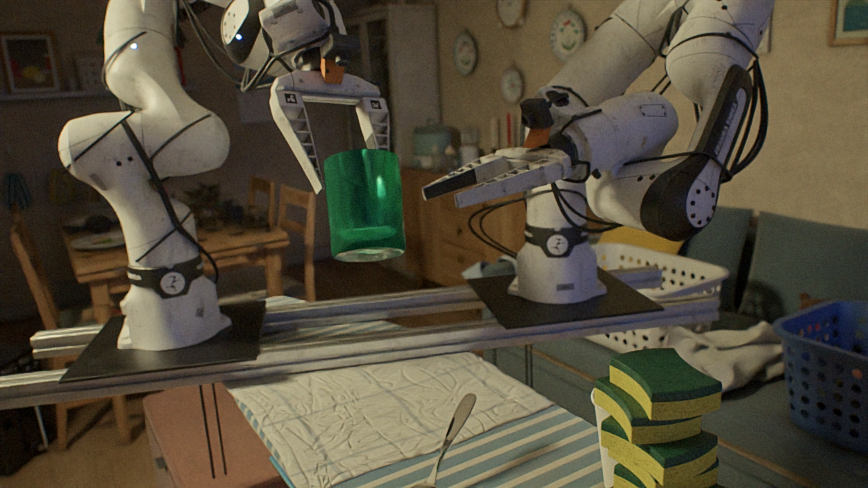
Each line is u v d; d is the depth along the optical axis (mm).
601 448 755
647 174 871
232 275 3201
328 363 1123
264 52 895
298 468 840
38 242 4238
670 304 1228
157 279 1102
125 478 2448
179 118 1078
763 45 2519
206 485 1690
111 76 1110
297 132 762
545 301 1248
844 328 1884
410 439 894
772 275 2330
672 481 594
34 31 4016
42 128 4140
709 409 605
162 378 1082
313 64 812
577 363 2327
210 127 1093
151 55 1117
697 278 2314
